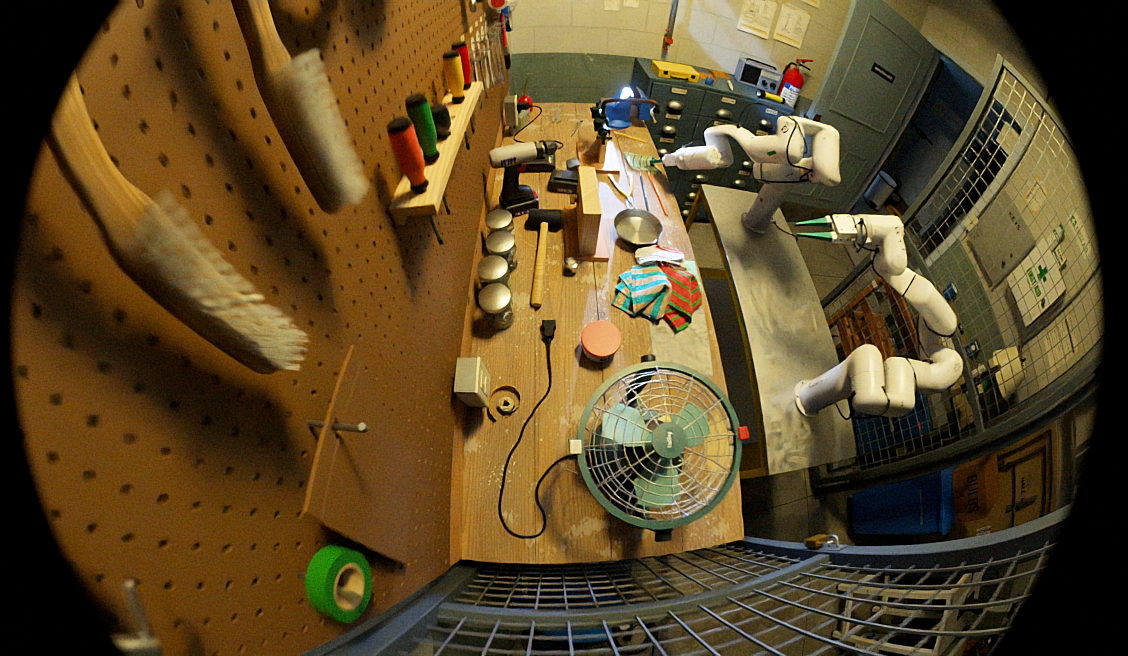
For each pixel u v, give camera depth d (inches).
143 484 2.22
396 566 12.29
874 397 21.11
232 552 4.04
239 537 4.48
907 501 32.91
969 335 37.61
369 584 7.45
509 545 23.86
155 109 1.97
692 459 27.23
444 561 18.77
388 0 9.31
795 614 40.97
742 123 58.37
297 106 5.07
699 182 75.30
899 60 32.14
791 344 36.88
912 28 21.62
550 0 46.98
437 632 16.40
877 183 94.66
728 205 48.43
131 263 1.98
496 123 41.89
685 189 77.57
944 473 25.90
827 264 84.36
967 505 18.80
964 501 19.85
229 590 3.36
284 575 5.50
